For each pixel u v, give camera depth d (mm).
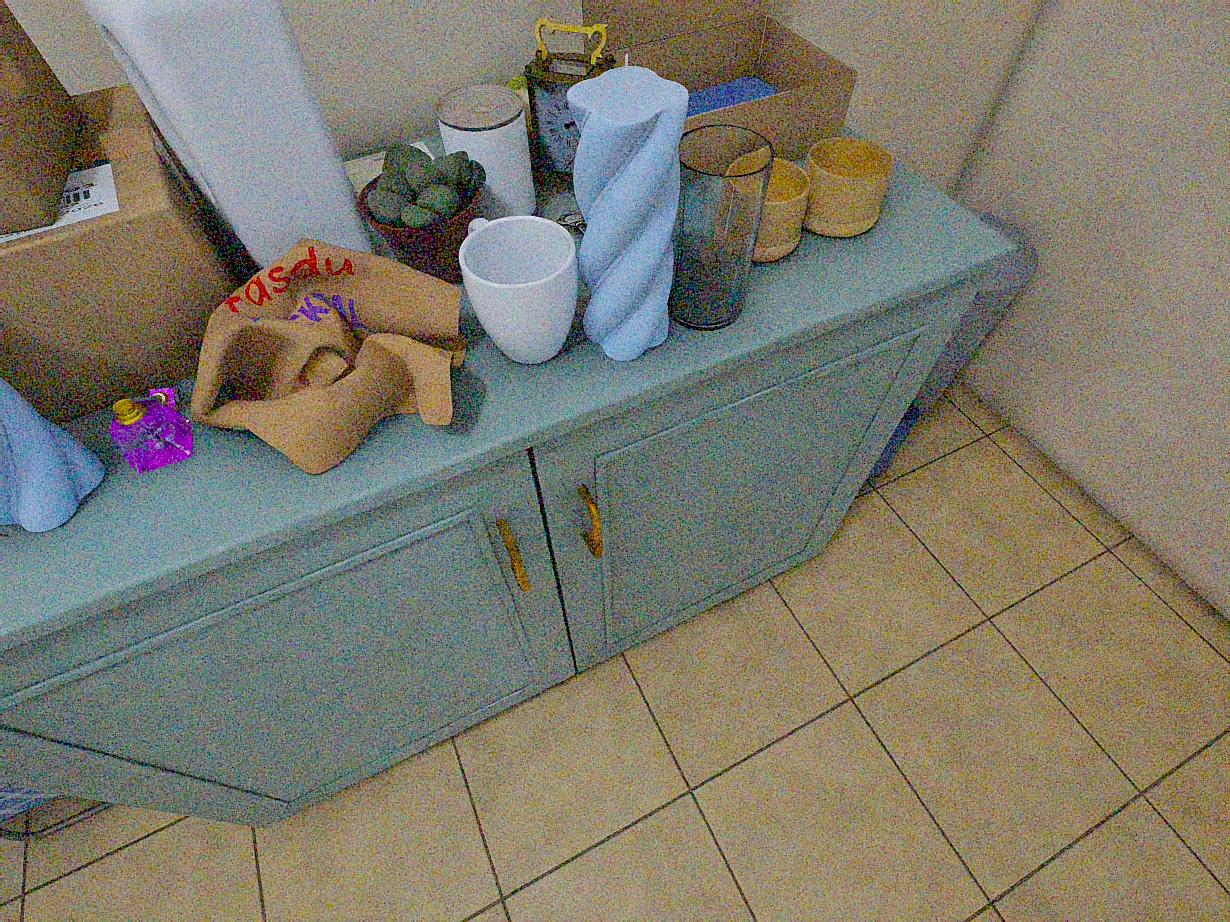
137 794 657
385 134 748
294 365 459
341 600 555
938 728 1061
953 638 1151
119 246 426
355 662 656
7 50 416
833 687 1102
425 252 538
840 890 931
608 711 1083
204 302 482
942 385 1365
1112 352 1177
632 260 447
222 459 471
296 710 678
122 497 452
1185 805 991
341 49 665
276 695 632
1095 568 1230
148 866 958
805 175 574
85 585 412
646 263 448
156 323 475
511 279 527
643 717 1076
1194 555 1178
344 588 543
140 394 510
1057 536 1272
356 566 526
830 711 1079
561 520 627
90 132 482
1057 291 1229
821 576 1226
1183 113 951
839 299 569
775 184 612
